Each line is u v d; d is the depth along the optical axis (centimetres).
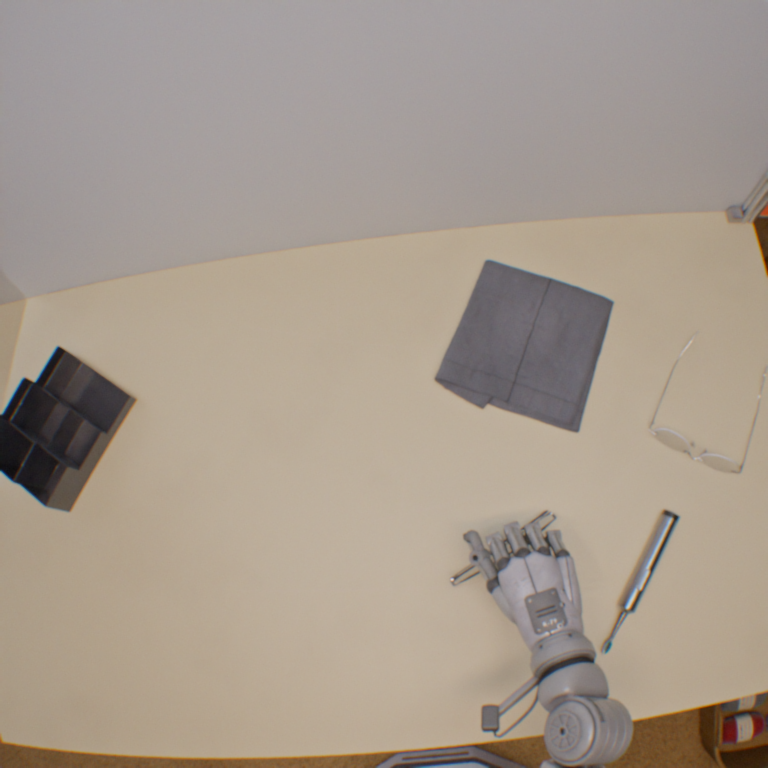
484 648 88.0
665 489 90.4
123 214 81.6
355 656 88.4
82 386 95.7
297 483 92.5
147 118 64.0
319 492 92.2
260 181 79.8
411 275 96.7
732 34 56.8
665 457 91.1
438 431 92.9
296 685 88.0
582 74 65.0
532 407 91.9
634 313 94.5
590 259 96.1
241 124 68.2
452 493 91.5
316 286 97.0
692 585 88.1
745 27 55.3
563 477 91.2
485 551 79.5
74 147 65.6
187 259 96.6
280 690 88.0
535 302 93.8
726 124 73.8
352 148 75.6
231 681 88.4
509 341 93.5
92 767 162.9
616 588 88.5
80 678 89.0
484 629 88.4
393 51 60.0
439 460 92.2
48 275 93.3
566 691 67.1
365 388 94.2
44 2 42.3
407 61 61.6
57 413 95.2
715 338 93.5
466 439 92.6
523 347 93.1
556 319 93.7
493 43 59.8
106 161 69.7
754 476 90.1
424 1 53.4
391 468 92.3
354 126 71.5
